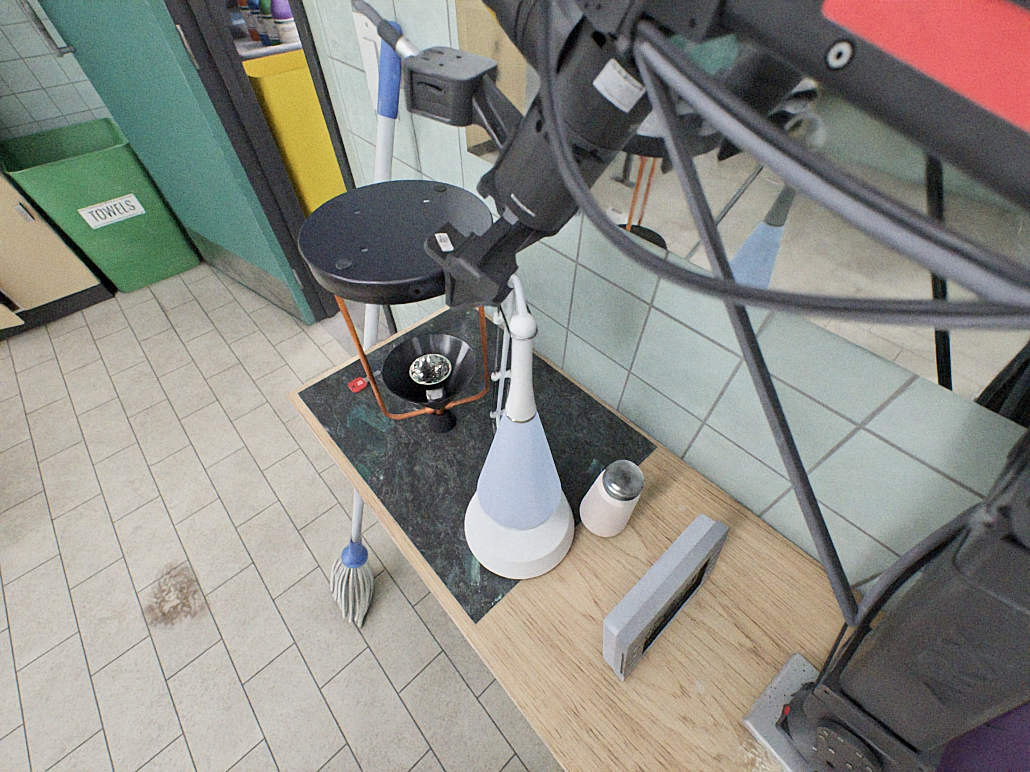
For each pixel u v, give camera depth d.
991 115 0.115
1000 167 0.118
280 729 1.091
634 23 0.161
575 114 0.217
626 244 0.156
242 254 1.926
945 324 0.123
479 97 0.253
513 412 0.327
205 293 2.197
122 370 1.867
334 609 1.265
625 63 0.194
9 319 1.873
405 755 1.057
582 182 0.171
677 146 0.180
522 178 0.255
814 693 0.297
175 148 1.614
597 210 0.162
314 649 1.201
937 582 0.196
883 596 0.296
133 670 1.172
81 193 1.862
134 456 1.596
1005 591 0.171
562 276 0.546
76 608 1.271
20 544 1.392
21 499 1.490
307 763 1.049
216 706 1.121
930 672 0.219
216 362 1.893
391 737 1.079
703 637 0.432
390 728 1.091
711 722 0.390
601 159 0.244
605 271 0.486
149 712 1.114
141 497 1.492
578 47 0.202
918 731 0.246
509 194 0.267
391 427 0.593
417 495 0.529
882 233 0.129
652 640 0.412
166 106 1.439
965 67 0.115
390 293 0.325
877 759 0.273
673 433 0.548
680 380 0.490
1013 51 0.108
